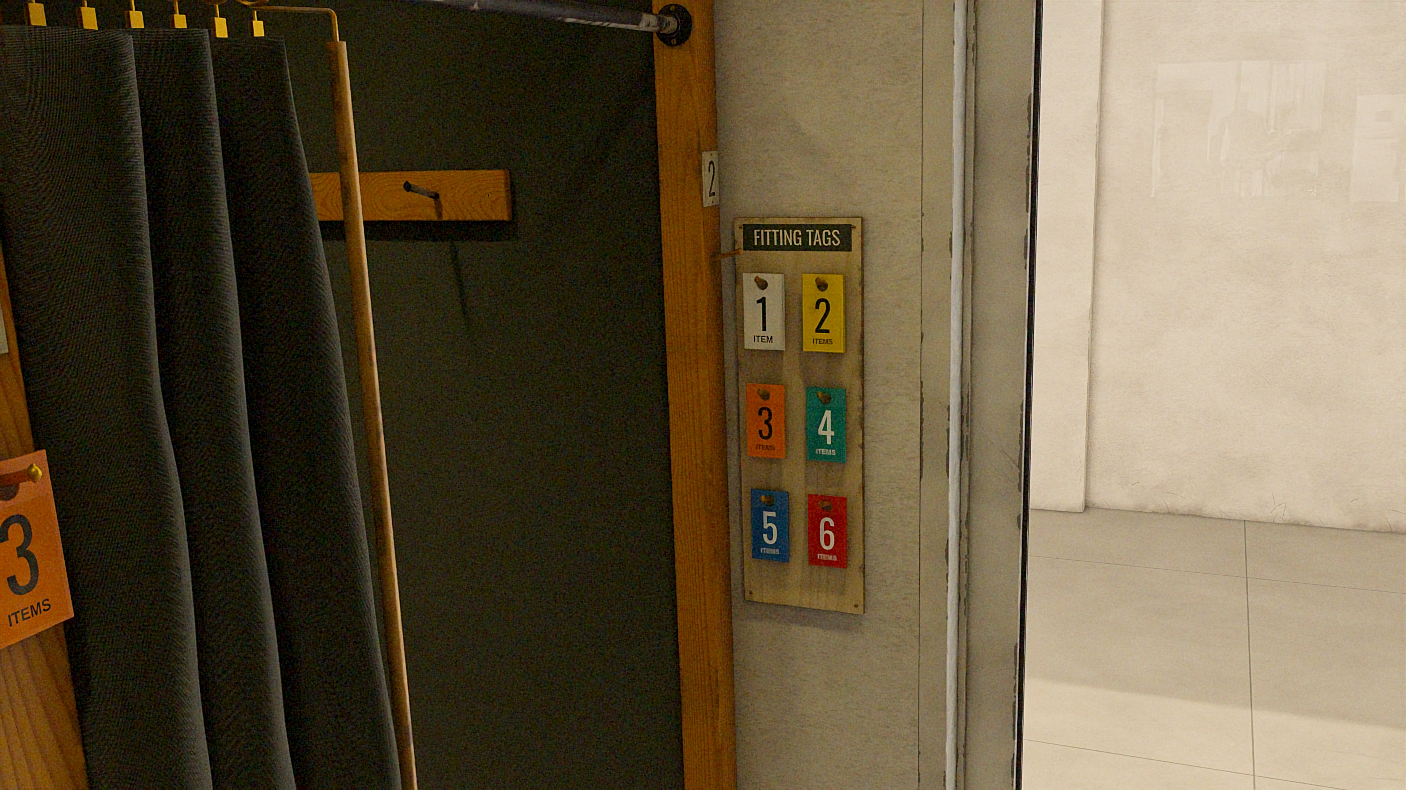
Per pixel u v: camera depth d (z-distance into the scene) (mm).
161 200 855
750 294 1856
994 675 1988
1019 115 1781
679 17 1756
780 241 1844
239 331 894
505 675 2174
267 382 977
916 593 1900
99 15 2196
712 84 1826
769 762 2070
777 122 1818
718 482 1939
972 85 1781
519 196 1949
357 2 1984
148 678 862
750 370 1911
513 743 2202
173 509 847
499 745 2215
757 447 1907
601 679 2096
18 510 775
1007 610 1955
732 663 2044
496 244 1985
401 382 2119
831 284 1804
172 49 831
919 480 1857
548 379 2004
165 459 838
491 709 2204
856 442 1870
